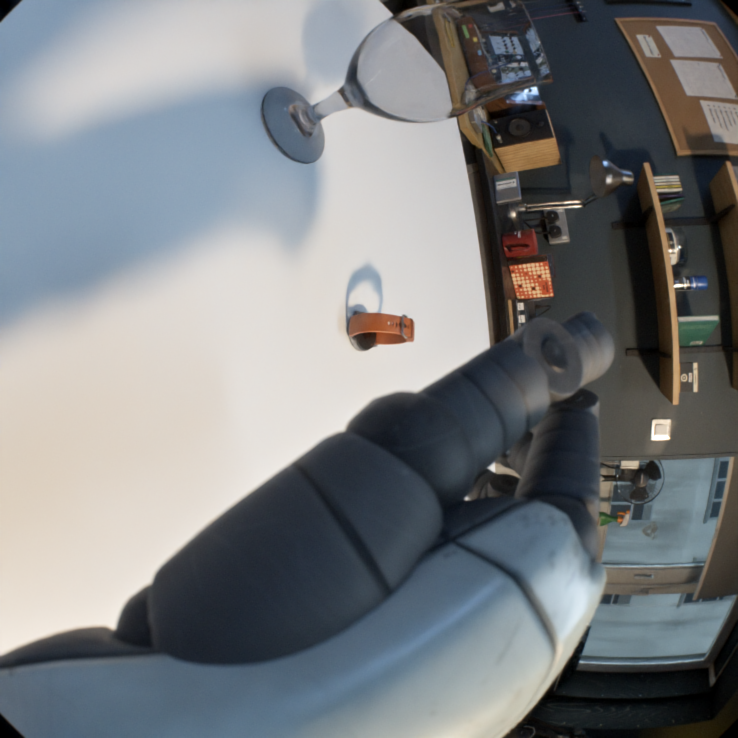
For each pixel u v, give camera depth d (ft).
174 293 0.538
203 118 0.554
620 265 3.865
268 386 0.707
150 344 0.502
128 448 0.461
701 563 4.446
